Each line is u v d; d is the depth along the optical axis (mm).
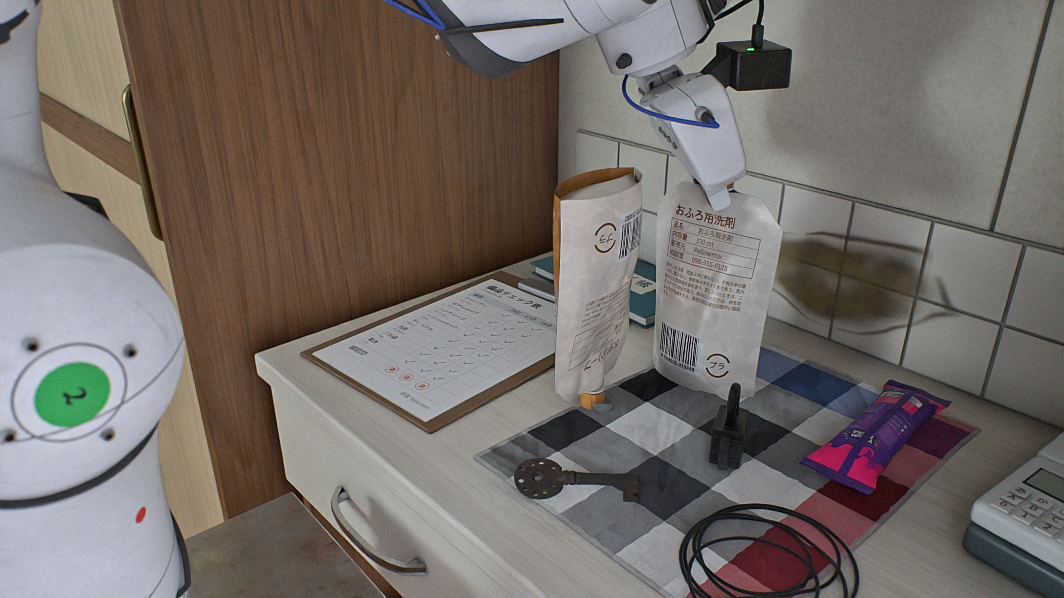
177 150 795
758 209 722
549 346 880
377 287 1013
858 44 787
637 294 974
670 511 642
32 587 353
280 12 819
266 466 988
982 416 764
